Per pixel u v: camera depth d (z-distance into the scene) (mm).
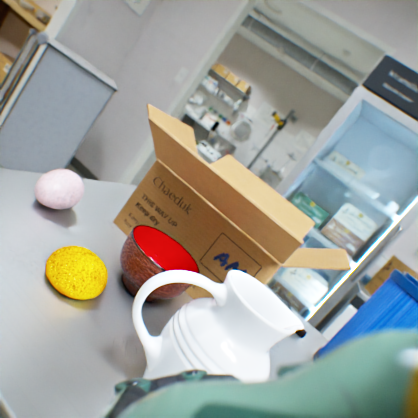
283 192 1932
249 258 540
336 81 4719
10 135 2134
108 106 3094
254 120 6926
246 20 5152
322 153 2126
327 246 2366
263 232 484
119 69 3062
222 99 6931
